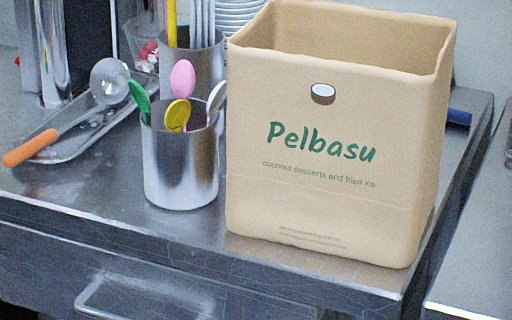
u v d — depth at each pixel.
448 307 0.883
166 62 1.110
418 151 0.867
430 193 1.001
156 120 1.043
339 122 0.882
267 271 0.945
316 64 0.862
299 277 0.933
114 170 1.096
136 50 1.414
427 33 0.971
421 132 0.857
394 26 0.979
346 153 0.893
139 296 1.040
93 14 1.291
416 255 0.956
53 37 1.194
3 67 1.350
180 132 0.971
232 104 0.911
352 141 0.887
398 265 0.929
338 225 0.934
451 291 0.904
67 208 1.022
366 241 0.929
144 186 1.043
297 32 1.023
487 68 1.309
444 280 0.919
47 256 1.070
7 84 1.299
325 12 0.998
